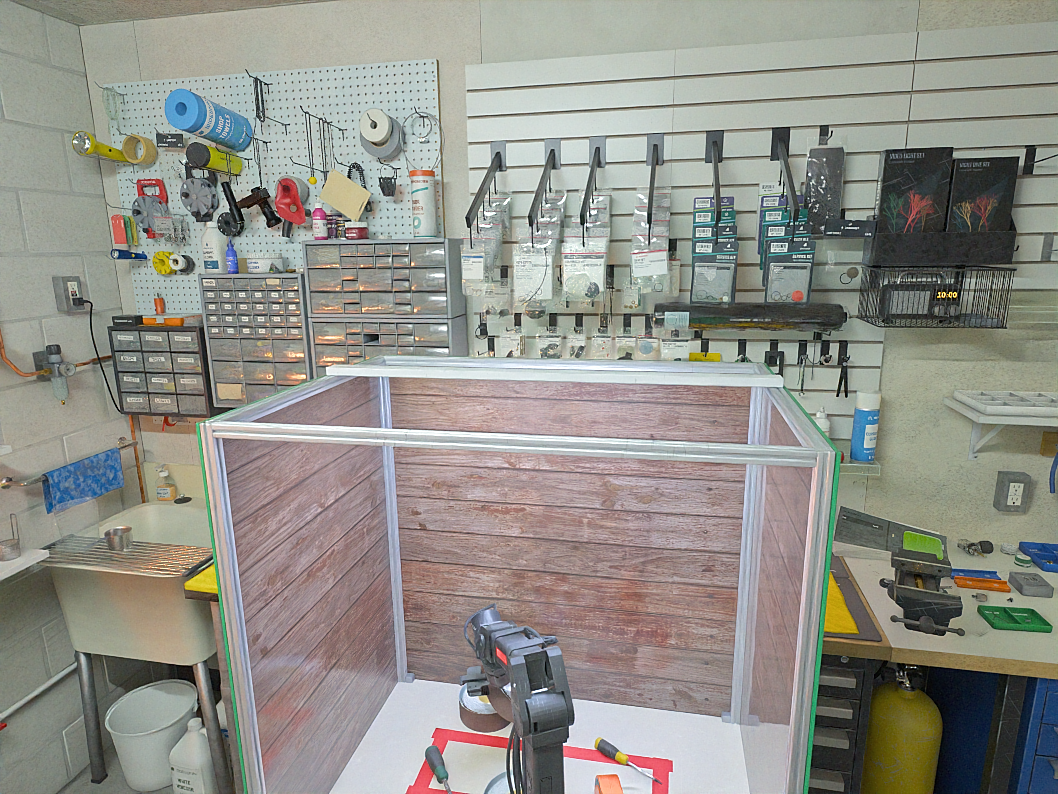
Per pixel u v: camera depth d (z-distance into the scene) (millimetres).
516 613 1613
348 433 896
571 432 1480
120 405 2379
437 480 1575
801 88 1848
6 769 2113
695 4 1872
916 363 1963
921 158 1745
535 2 1958
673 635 1541
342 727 1410
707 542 1474
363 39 2086
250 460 1063
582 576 1555
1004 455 1969
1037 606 1681
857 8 1794
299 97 2151
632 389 1430
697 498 1455
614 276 2071
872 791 1800
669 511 1475
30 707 2186
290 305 2151
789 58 1837
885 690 1795
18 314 2100
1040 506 1980
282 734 1181
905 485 2048
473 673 1401
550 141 2017
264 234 2285
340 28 2093
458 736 1514
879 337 1950
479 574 1609
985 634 1565
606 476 1487
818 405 2030
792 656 975
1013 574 1787
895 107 1811
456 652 1674
